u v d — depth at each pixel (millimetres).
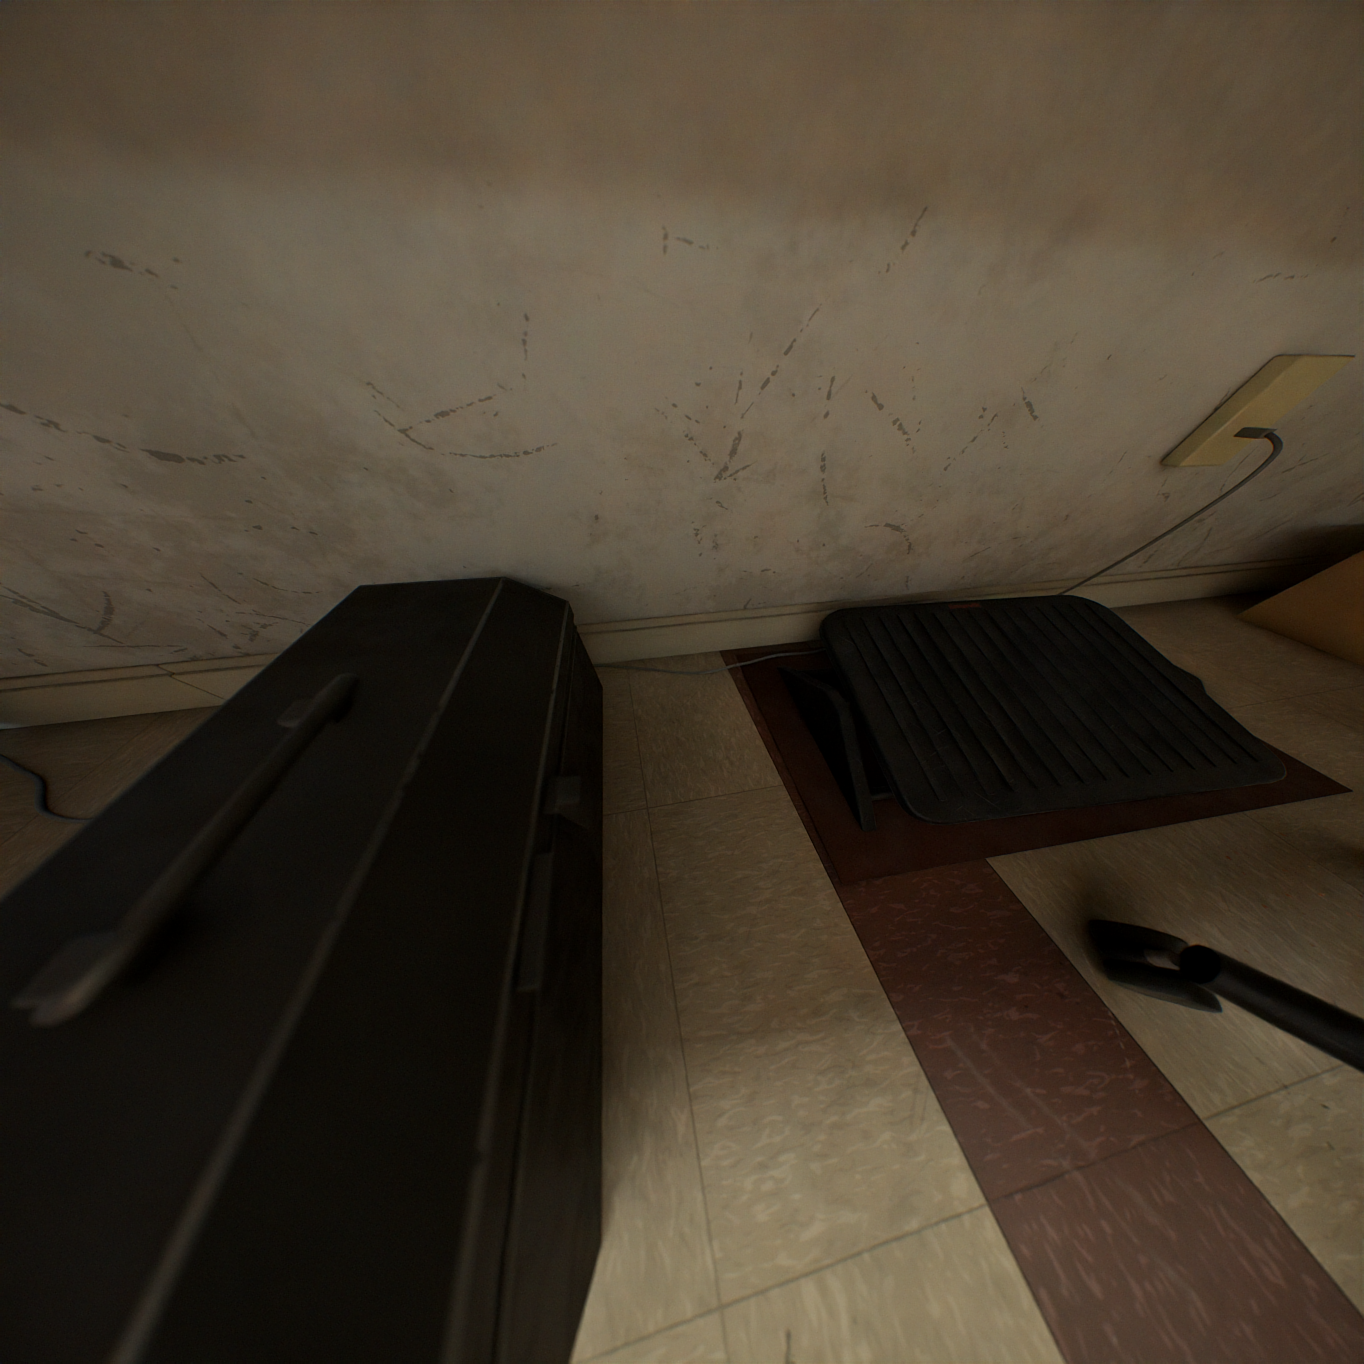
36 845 326
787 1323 164
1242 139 216
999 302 262
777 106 179
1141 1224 183
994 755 323
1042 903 295
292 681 208
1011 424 343
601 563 395
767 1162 197
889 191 209
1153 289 272
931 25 169
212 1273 74
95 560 300
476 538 344
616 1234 180
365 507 303
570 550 374
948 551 478
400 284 206
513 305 220
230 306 201
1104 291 268
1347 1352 160
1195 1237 181
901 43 171
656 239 208
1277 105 207
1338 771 396
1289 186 237
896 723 341
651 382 265
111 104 151
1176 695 373
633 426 288
